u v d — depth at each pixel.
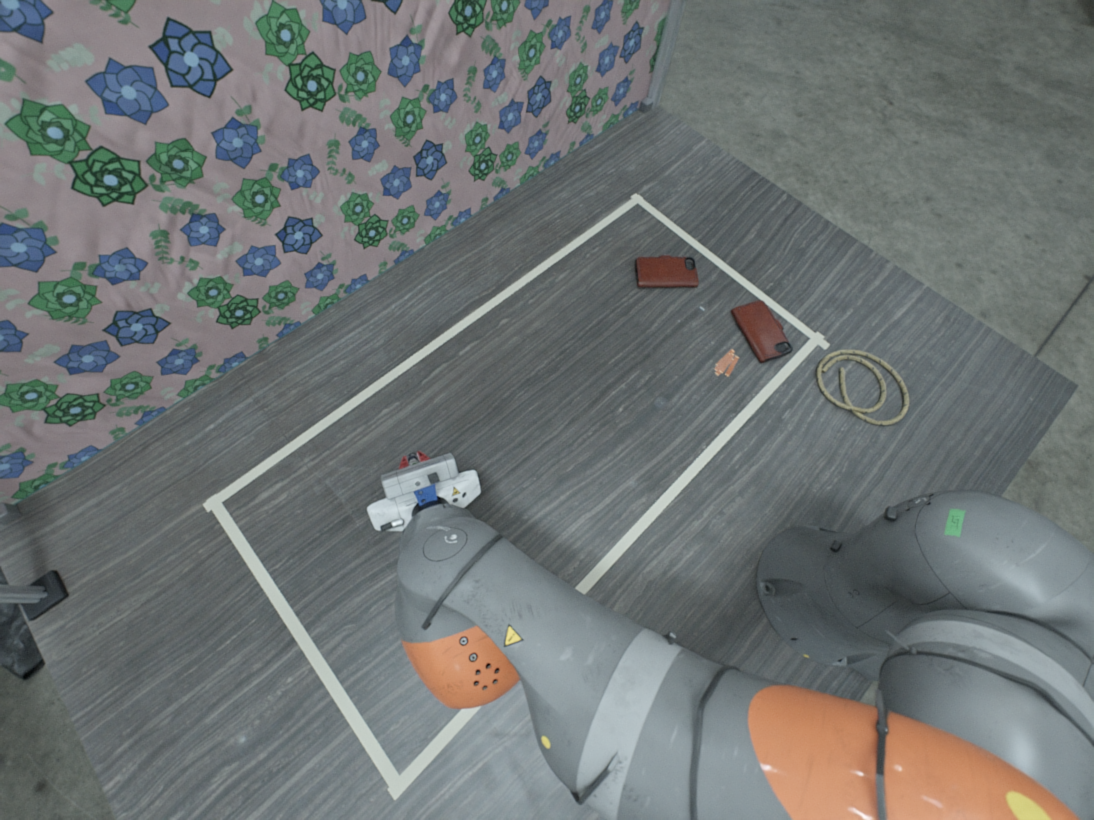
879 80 2.756
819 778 0.275
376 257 1.115
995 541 0.514
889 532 0.606
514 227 1.236
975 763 0.265
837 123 2.600
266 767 0.766
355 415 1.013
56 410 0.846
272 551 0.898
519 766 0.774
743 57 2.817
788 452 1.003
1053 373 1.097
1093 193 2.423
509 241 1.217
